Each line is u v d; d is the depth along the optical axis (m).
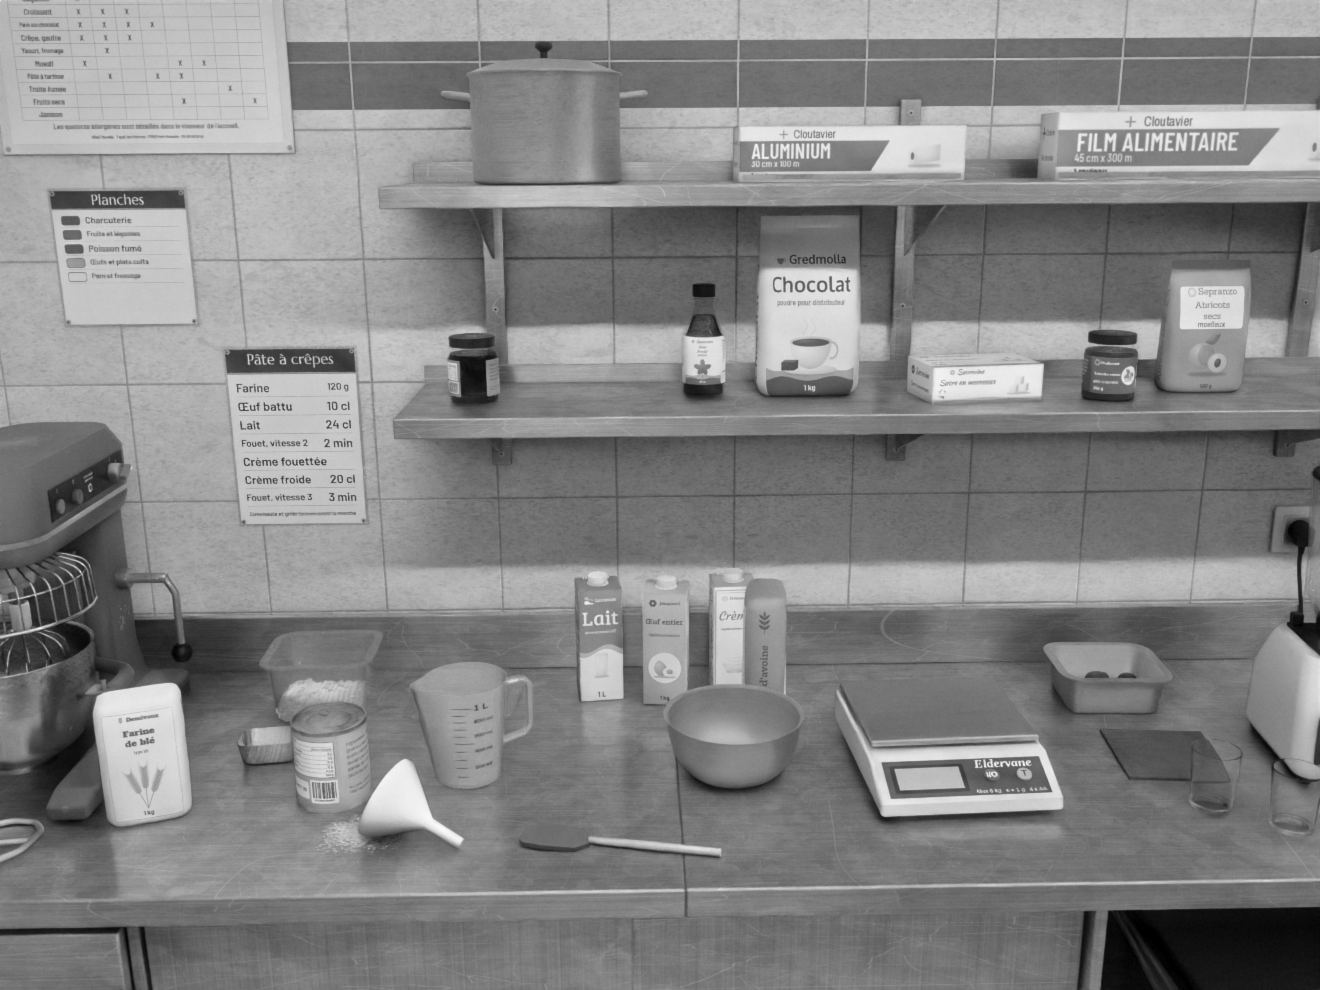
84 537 1.846
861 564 2.158
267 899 1.505
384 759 1.845
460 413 1.807
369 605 2.161
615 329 2.044
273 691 2.083
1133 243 2.024
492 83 1.709
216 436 2.078
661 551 2.145
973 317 2.050
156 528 2.117
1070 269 2.033
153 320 2.024
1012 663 2.177
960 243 2.019
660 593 1.972
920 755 1.715
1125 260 2.031
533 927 1.553
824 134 1.788
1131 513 2.144
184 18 1.902
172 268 2.003
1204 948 1.818
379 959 1.561
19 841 1.613
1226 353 1.908
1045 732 1.917
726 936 1.585
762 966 1.597
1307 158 1.808
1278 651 1.839
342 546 2.132
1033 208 2.007
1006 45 1.941
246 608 2.158
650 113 1.957
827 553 2.152
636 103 1.953
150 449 2.082
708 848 1.582
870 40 1.935
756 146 1.787
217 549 2.129
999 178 1.963
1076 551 2.160
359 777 1.707
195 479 2.096
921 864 1.563
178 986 1.565
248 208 1.983
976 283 2.036
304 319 2.030
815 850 1.596
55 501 1.674
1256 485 2.135
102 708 1.618
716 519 2.132
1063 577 2.172
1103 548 2.159
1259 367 2.063
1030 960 1.602
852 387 1.916
